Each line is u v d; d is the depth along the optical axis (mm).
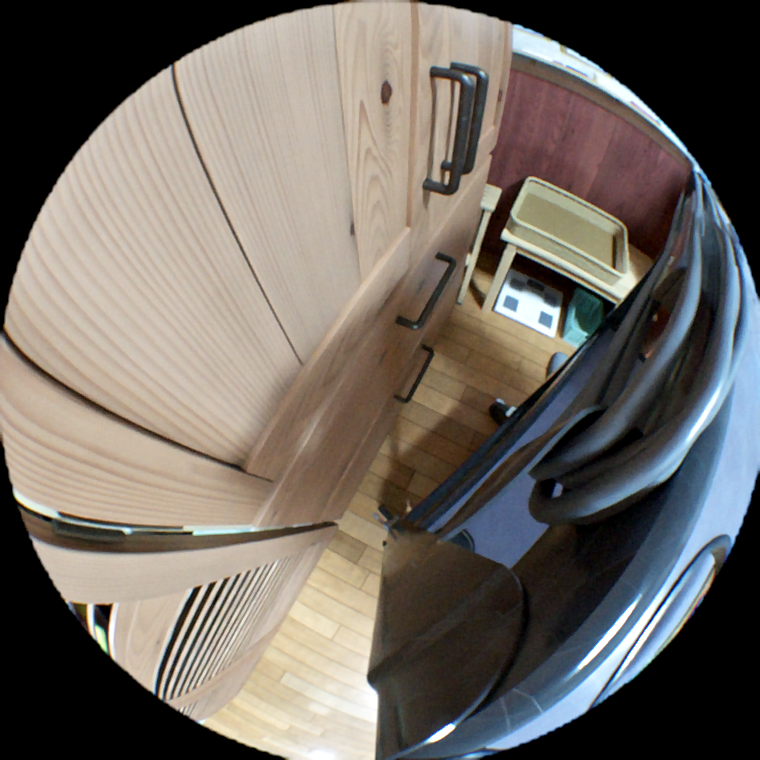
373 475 1071
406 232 346
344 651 829
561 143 788
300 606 895
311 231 195
